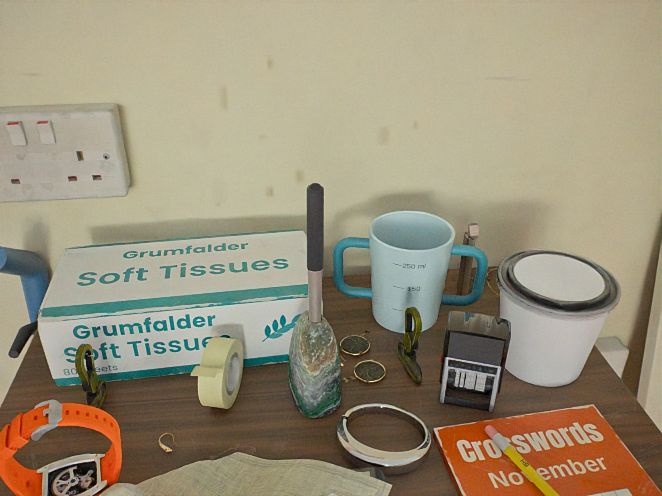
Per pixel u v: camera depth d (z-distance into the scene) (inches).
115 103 22.36
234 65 22.34
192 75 22.34
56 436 18.39
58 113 21.24
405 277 21.23
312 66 22.69
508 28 22.82
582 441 17.82
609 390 20.15
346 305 24.30
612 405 19.56
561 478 16.68
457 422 18.94
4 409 19.33
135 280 20.70
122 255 22.12
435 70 23.30
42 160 21.98
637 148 26.01
